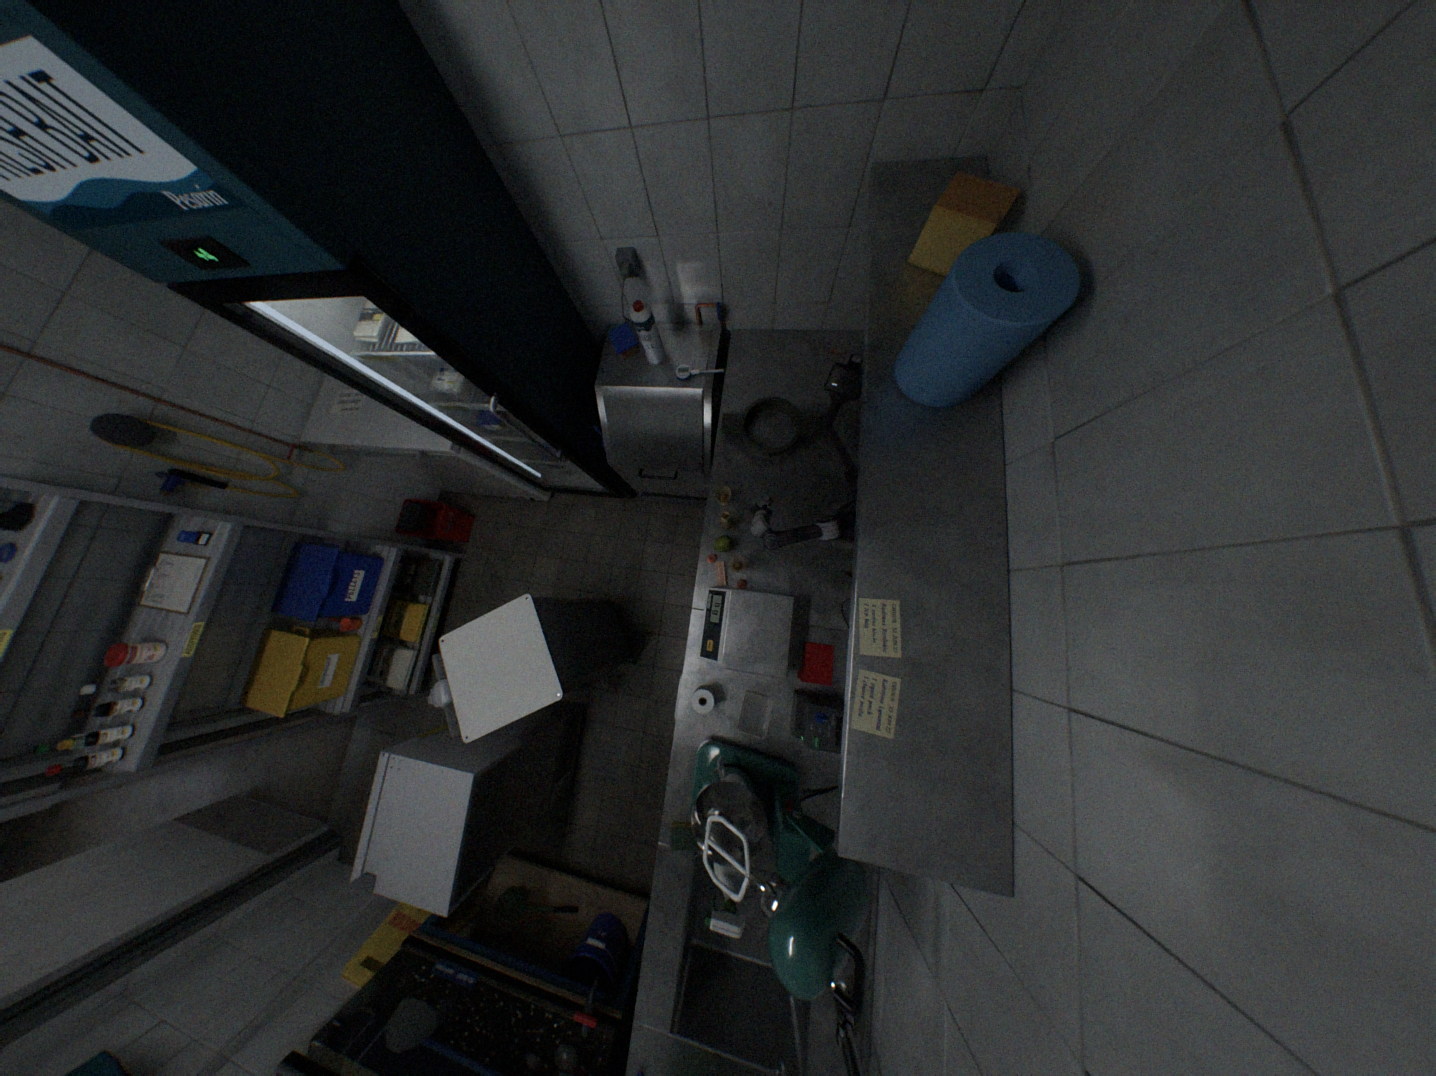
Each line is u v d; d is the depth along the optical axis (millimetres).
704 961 1089
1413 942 189
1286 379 266
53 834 2397
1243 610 276
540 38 659
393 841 1161
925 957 631
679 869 981
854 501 983
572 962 1494
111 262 1119
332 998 1392
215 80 436
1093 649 397
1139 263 389
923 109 683
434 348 812
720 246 1030
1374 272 230
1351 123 243
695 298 1231
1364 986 202
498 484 1996
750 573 1133
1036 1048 399
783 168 817
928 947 626
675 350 1322
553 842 1863
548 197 953
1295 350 262
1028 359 552
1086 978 357
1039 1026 399
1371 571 218
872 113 700
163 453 1272
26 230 978
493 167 879
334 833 2052
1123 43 431
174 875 1616
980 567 553
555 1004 1171
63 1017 1163
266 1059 1192
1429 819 189
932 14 570
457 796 1161
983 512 570
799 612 1084
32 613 1053
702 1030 913
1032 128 591
